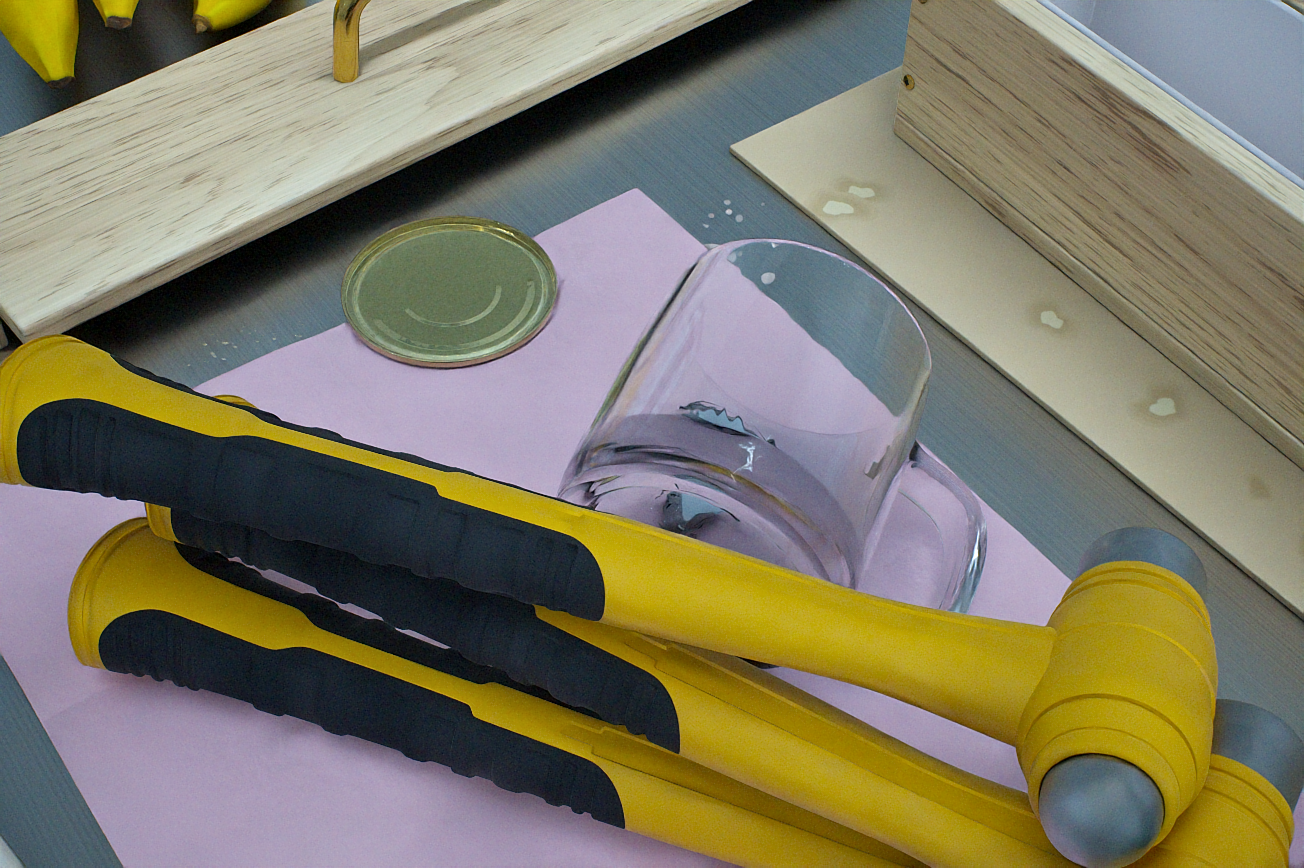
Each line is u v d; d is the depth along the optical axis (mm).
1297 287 534
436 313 611
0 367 443
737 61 718
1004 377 597
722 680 426
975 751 495
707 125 689
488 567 415
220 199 619
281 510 425
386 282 620
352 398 584
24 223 608
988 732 389
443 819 474
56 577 532
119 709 500
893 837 405
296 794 480
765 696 423
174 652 480
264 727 495
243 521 432
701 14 708
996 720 385
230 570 494
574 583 409
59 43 672
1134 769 357
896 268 629
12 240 602
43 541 541
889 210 651
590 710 465
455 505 419
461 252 632
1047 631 397
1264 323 553
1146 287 593
